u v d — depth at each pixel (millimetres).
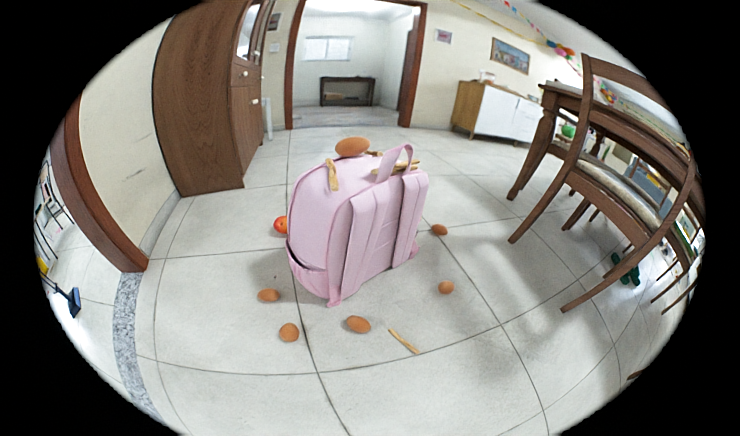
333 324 452
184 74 365
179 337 327
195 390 199
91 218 238
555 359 313
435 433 172
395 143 1554
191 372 248
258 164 1132
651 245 189
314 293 479
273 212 777
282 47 1048
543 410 143
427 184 380
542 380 261
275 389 279
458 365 359
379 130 1894
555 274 591
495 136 2407
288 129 1813
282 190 905
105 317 237
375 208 320
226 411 172
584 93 240
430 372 348
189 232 648
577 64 1050
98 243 297
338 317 469
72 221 476
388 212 381
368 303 509
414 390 306
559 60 1177
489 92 1459
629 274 498
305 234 345
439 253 664
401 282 568
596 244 742
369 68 3150
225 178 837
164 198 678
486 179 1164
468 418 205
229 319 418
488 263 636
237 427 127
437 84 1704
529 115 1728
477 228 779
